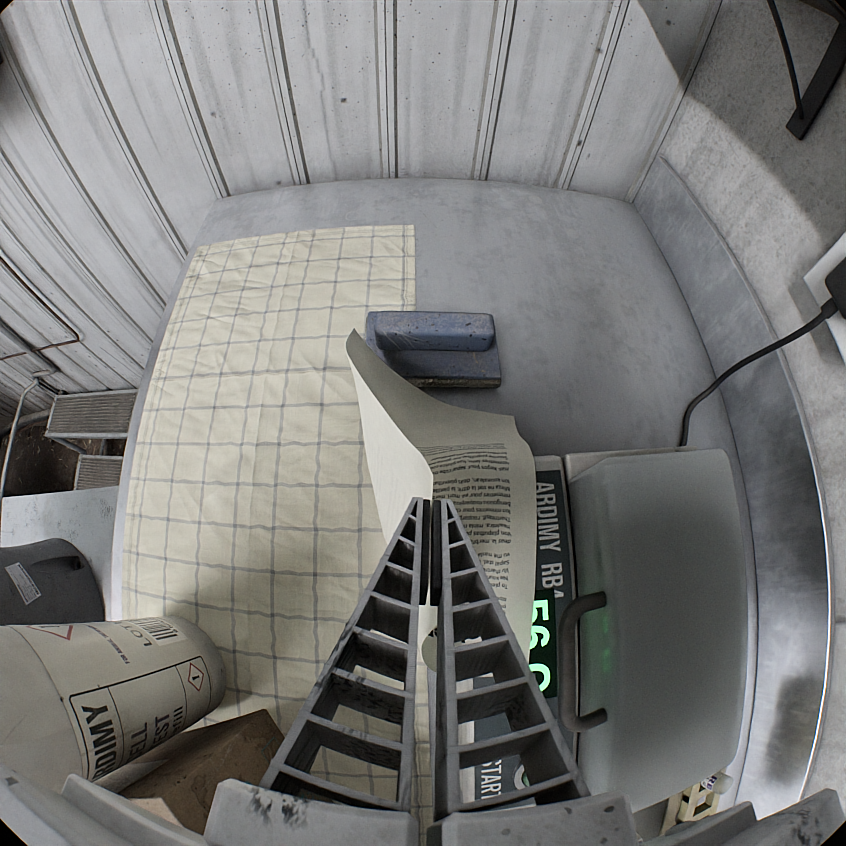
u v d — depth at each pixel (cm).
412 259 35.0
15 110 14.7
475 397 29.5
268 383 29.3
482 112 33.7
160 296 58.9
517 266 35.3
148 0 12.6
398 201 38.9
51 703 6.0
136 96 23.5
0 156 18.7
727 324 28.9
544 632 16.3
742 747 16.5
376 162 40.6
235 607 22.5
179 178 37.1
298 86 29.1
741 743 16.7
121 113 24.7
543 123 34.7
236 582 23.2
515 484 19.0
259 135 34.3
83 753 5.8
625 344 32.3
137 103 24.5
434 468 20.3
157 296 58.3
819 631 14.3
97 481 92.5
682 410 29.9
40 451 112.6
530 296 33.8
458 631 6.9
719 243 27.8
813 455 18.9
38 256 39.6
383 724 19.8
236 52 23.1
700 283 32.2
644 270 36.7
